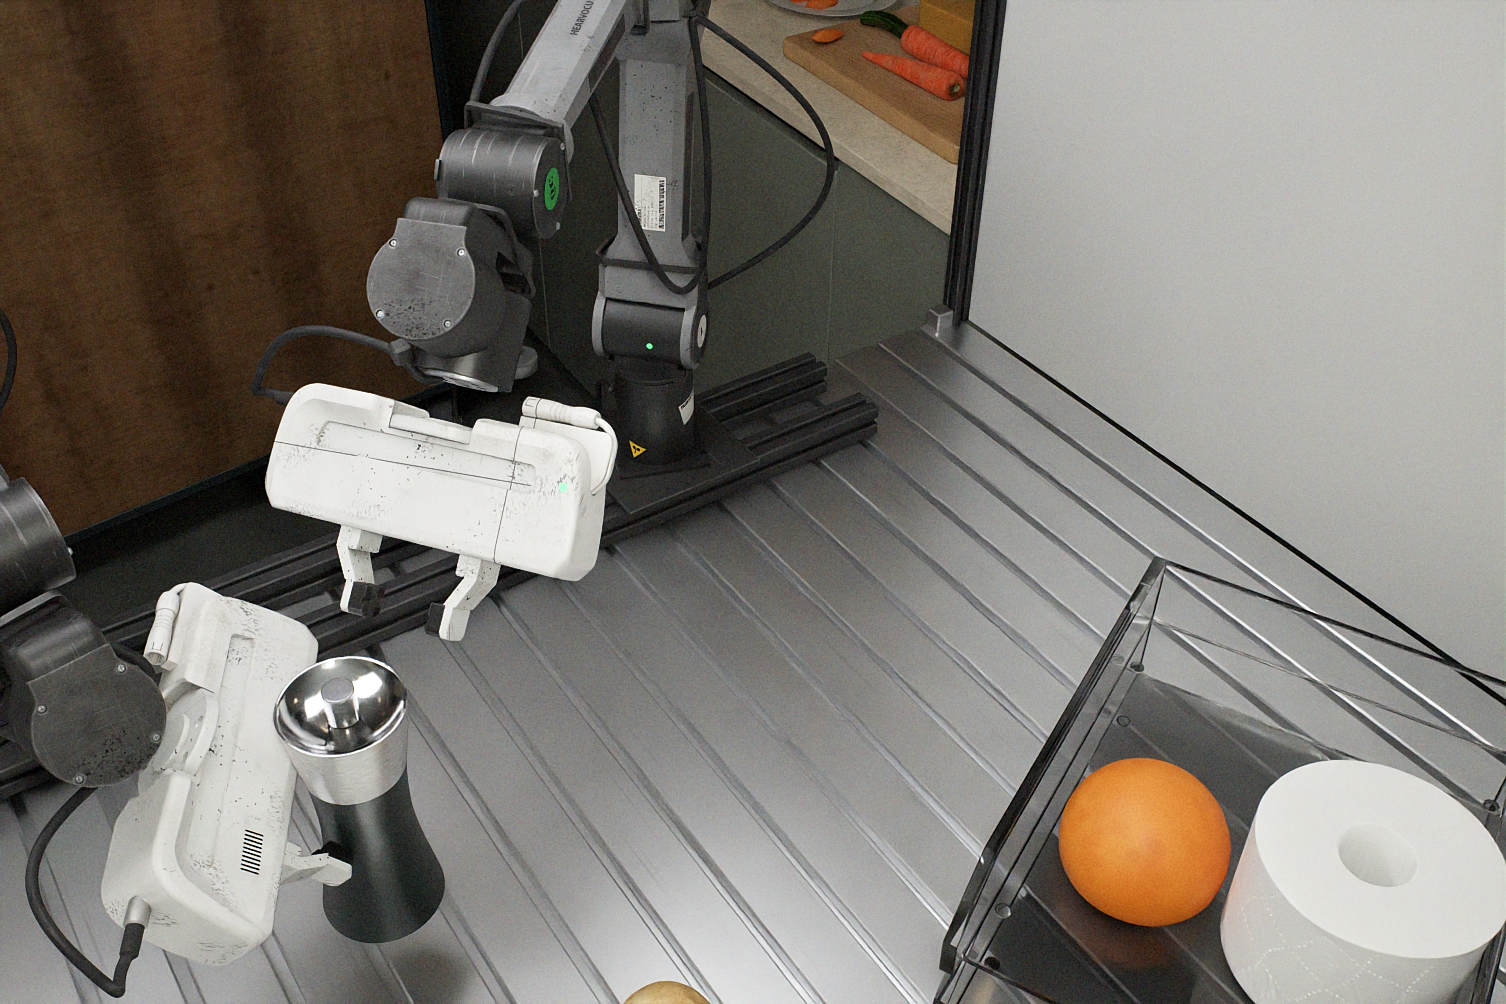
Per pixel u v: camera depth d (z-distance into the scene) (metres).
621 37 0.933
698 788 1.035
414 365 0.813
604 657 1.131
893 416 1.368
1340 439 1.150
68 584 2.484
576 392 2.913
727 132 1.958
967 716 1.087
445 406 2.700
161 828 0.711
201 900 0.710
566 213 2.535
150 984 0.915
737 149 1.951
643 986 0.916
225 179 2.185
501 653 1.133
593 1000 0.908
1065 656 1.134
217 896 0.720
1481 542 1.076
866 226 1.748
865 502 1.279
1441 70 0.971
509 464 0.792
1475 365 1.028
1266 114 1.100
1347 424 1.139
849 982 0.919
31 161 1.997
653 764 1.051
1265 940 0.811
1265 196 1.127
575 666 1.123
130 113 2.048
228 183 2.191
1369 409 1.117
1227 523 1.255
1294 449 1.193
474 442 0.798
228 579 1.150
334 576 1.181
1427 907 0.778
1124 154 1.234
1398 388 1.088
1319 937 0.774
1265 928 0.808
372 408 0.815
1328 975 0.784
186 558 2.536
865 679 1.115
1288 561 1.219
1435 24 0.963
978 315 1.477
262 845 0.758
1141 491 1.293
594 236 2.464
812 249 1.873
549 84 0.865
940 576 1.220
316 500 0.830
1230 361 1.217
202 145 2.136
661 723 1.080
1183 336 1.252
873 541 1.235
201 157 2.145
